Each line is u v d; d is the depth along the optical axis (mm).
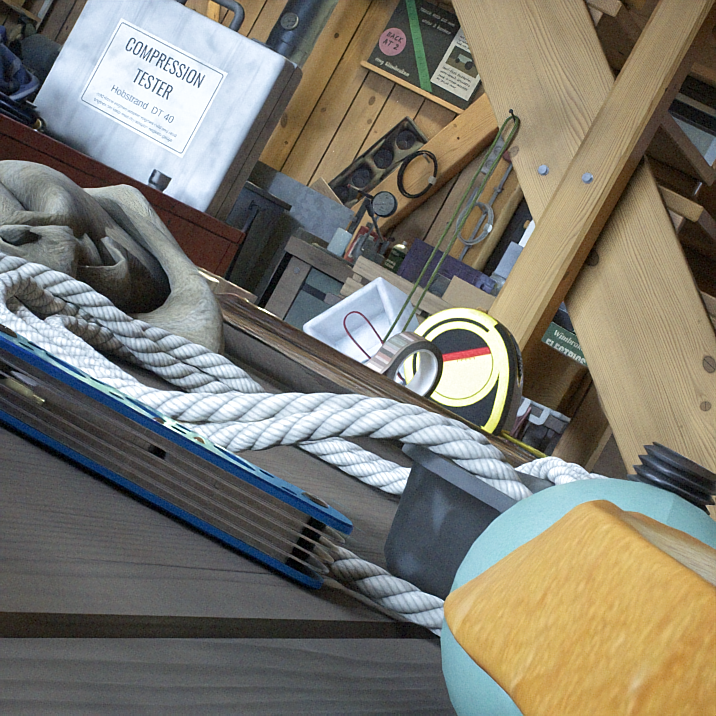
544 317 4544
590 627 175
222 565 413
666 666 159
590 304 4601
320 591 444
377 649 413
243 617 374
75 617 310
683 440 4484
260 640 362
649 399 4524
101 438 431
